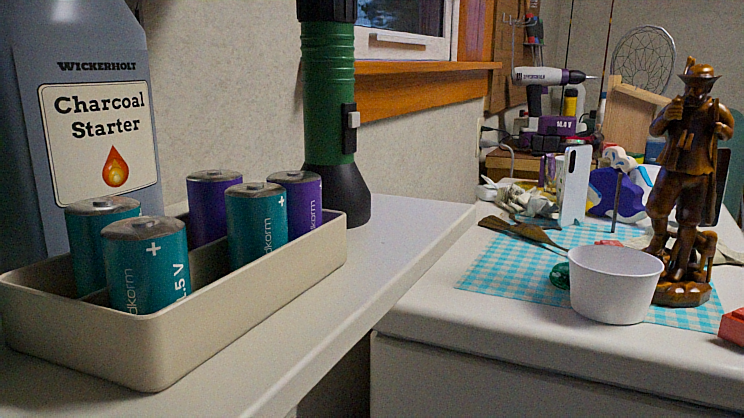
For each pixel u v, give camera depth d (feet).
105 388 0.728
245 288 0.849
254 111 2.043
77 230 0.820
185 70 1.700
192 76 1.731
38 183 0.937
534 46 7.198
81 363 0.744
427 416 2.529
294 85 2.267
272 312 0.930
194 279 0.961
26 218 0.945
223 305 0.804
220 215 1.066
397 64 2.823
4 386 0.730
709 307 2.439
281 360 0.800
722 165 3.526
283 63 2.176
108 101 1.019
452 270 2.846
